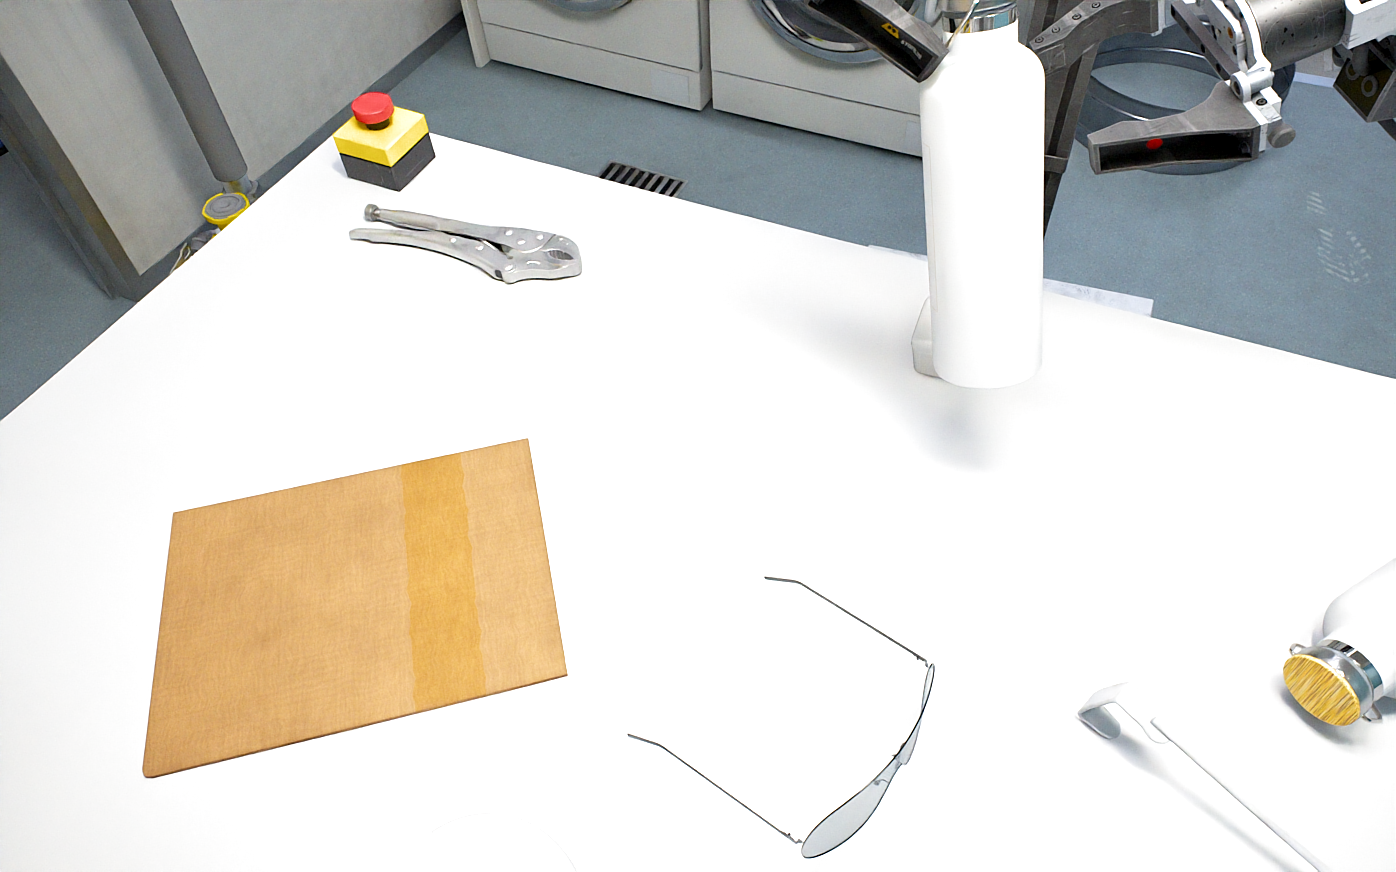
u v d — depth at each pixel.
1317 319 1.906
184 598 0.751
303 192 1.074
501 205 1.047
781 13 2.115
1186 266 2.015
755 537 0.768
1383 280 1.965
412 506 0.796
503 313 0.942
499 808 0.645
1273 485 0.780
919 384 0.862
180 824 0.647
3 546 0.793
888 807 0.635
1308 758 0.644
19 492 0.827
